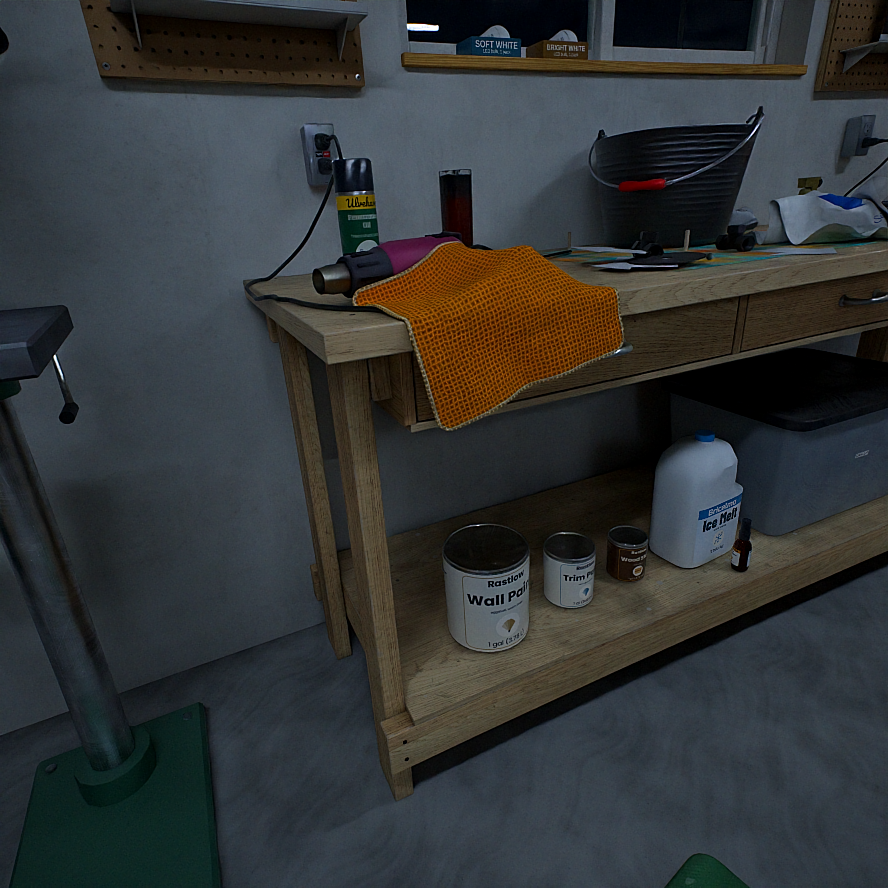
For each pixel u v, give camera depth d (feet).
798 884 3.022
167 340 3.794
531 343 2.409
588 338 2.502
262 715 4.166
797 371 5.172
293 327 2.516
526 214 4.616
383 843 3.297
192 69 3.332
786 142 5.546
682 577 4.204
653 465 5.934
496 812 3.420
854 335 7.013
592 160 4.715
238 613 4.668
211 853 3.172
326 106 3.753
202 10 3.137
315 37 3.538
